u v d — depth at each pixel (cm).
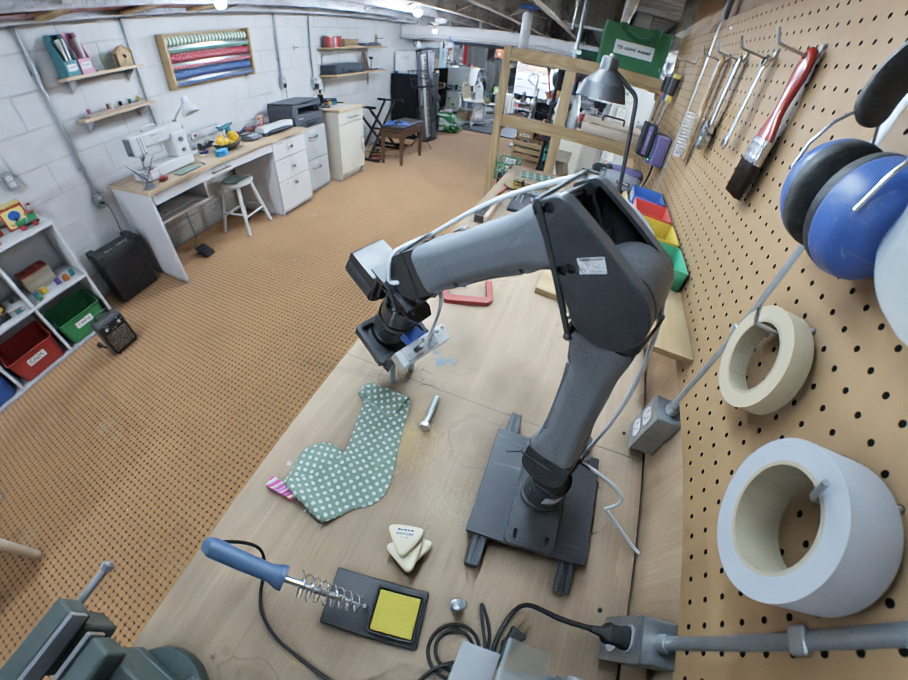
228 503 123.3
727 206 48.2
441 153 450.9
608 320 23.1
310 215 295.3
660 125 114.1
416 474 54.5
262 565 32.3
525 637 37.6
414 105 456.0
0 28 92.2
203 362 171.5
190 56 185.0
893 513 12.3
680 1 138.1
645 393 71.0
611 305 22.3
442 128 541.9
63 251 152.0
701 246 56.1
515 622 39.9
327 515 47.3
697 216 61.0
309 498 48.0
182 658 29.9
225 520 44.9
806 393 23.6
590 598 42.3
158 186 170.2
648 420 53.2
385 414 61.1
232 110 246.7
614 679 34.5
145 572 97.8
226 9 170.9
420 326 57.1
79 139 149.3
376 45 348.2
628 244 25.1
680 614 28.1
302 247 256.8
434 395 65.7
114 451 128.0
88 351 165.5
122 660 24.0
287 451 54.5
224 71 221.8
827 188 17.6
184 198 218.1
